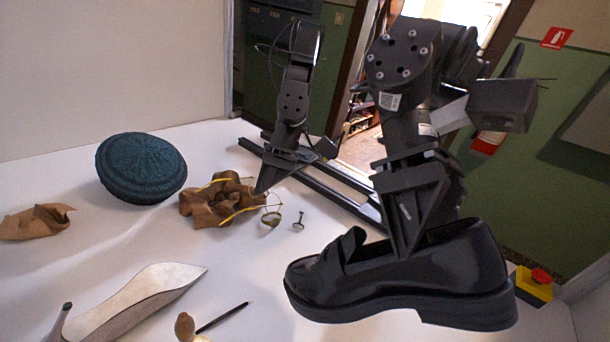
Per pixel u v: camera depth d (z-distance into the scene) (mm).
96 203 645
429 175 226
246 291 522
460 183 285
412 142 268
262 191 513
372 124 3696
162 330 437
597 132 1271
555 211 1592
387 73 225
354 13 1921
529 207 1670
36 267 487
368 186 893
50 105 730
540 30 1358
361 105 3107
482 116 234
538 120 1491
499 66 1515
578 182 1477
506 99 214
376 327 509
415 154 247
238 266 568
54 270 488
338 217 770
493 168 1720
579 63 1313
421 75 216
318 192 853
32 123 717
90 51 743
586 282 604
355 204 796
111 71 806
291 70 513
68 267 498
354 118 3169
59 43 685
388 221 257
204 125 1127
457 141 1800
